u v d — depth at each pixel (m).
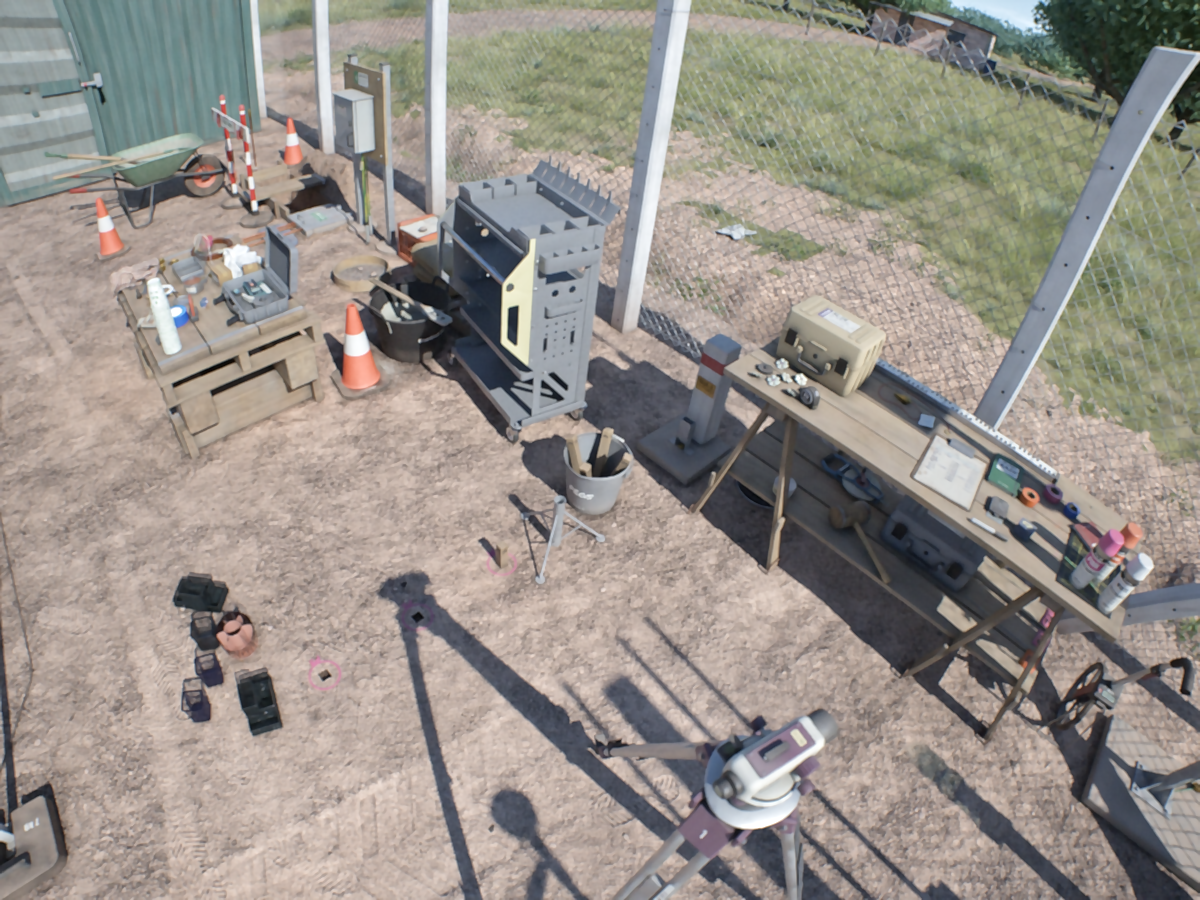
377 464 2.884
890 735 2.140
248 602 2.278
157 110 5.494
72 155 4.000
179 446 2.820
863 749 2.096
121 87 5.089
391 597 2.386
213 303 2.762
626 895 1.064
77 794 1.621
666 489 2.959
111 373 3.159
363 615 2.313
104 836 1.552
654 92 2.946
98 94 4.838
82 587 2.181
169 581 2.283
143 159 4.575
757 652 2.372
